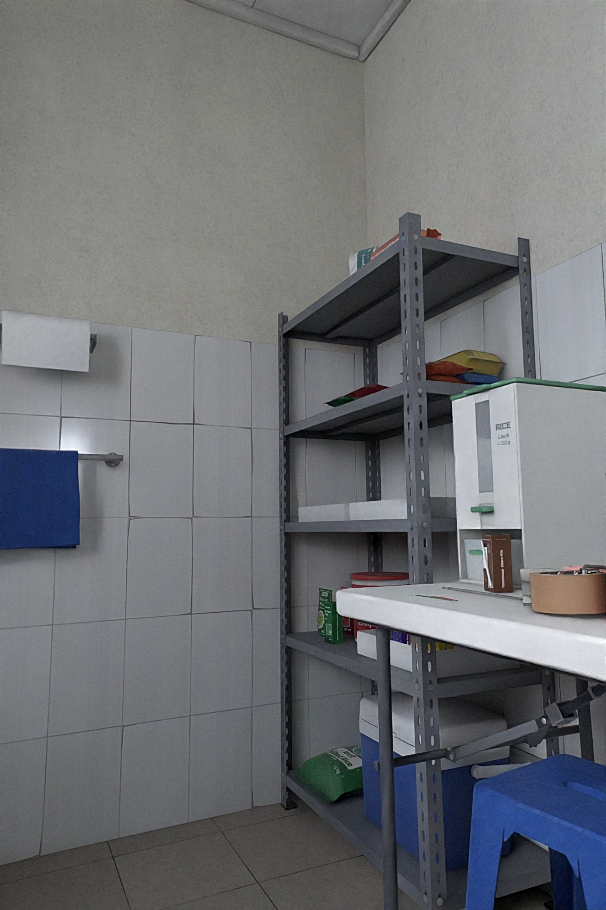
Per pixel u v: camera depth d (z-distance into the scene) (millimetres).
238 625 2081
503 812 979
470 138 1936
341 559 2266
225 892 1581
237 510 2123
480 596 1126
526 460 1256
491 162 1846
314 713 2158
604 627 778
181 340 2108
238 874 1659
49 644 1842
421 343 1506
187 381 2100
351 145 2487
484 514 1340
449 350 1978
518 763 1637
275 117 2357
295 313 2301
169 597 1997
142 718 1925
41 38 2032
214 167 2231
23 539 1774
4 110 1959
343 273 2406
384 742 1168
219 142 2250
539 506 1256
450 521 1487
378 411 1895
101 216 2045
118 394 2002
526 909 1505
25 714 1798
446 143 2042
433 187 2094
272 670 2112
